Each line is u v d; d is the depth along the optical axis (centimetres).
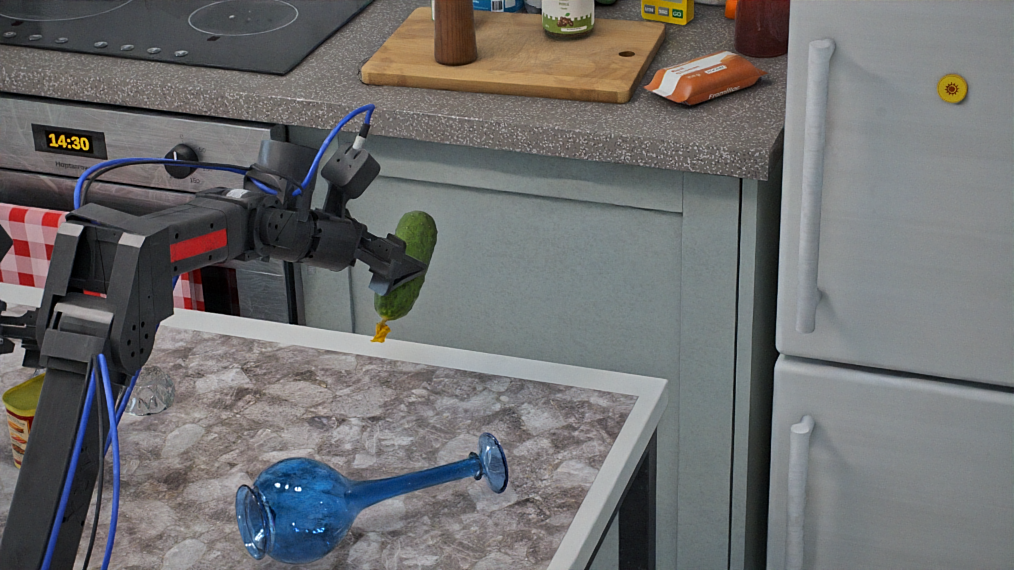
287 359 224.9
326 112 240.6
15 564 162.0
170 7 270.9
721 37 256.9
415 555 189.6
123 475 203.7
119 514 197.3
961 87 203.8
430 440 208.4
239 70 249.7
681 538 256.6
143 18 267.0
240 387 219.4
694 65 238.1
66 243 166.4
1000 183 207.5
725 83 236.6
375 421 212.1
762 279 241.1
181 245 173.6
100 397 159.7
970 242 211.7
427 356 224.9
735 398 246.0
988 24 200.3
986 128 205.3
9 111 256.5
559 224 242.3
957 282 214.3
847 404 225.8
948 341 217.9
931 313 217.1
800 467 224.7
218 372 222.6
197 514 196.9
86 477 164.8
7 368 224.6
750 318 238.3
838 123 210.6
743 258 235.0
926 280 215.4
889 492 229.3
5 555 162.5
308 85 245.0
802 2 205.8
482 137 234.8
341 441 208.6
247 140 246.1
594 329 247.5
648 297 242.8
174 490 200.9
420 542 191.6
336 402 216.0
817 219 210.2
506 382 219.0
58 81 252.0
